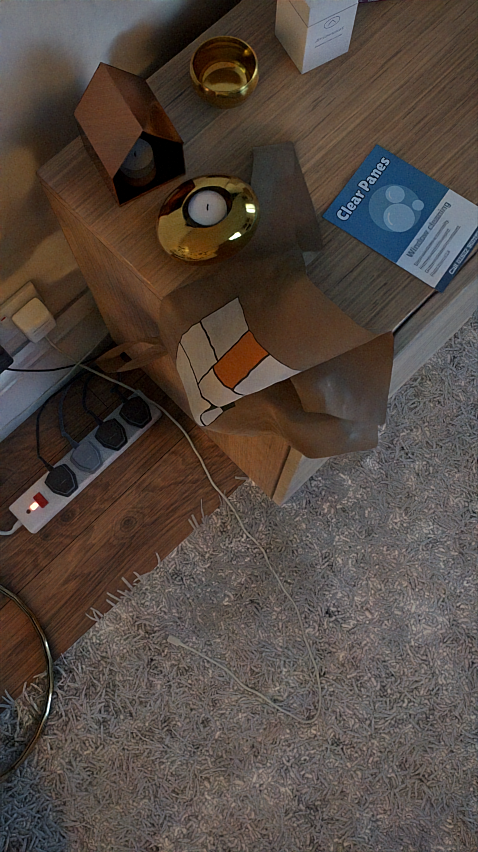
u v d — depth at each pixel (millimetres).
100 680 1257
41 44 746
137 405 1317
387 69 832
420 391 1374
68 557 1311
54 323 1118
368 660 1263
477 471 1339
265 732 1237
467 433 1356
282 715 1245
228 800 1215
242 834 1204
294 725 1238
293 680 1257
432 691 1253
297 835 1205
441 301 771
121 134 709
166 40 891
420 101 822
